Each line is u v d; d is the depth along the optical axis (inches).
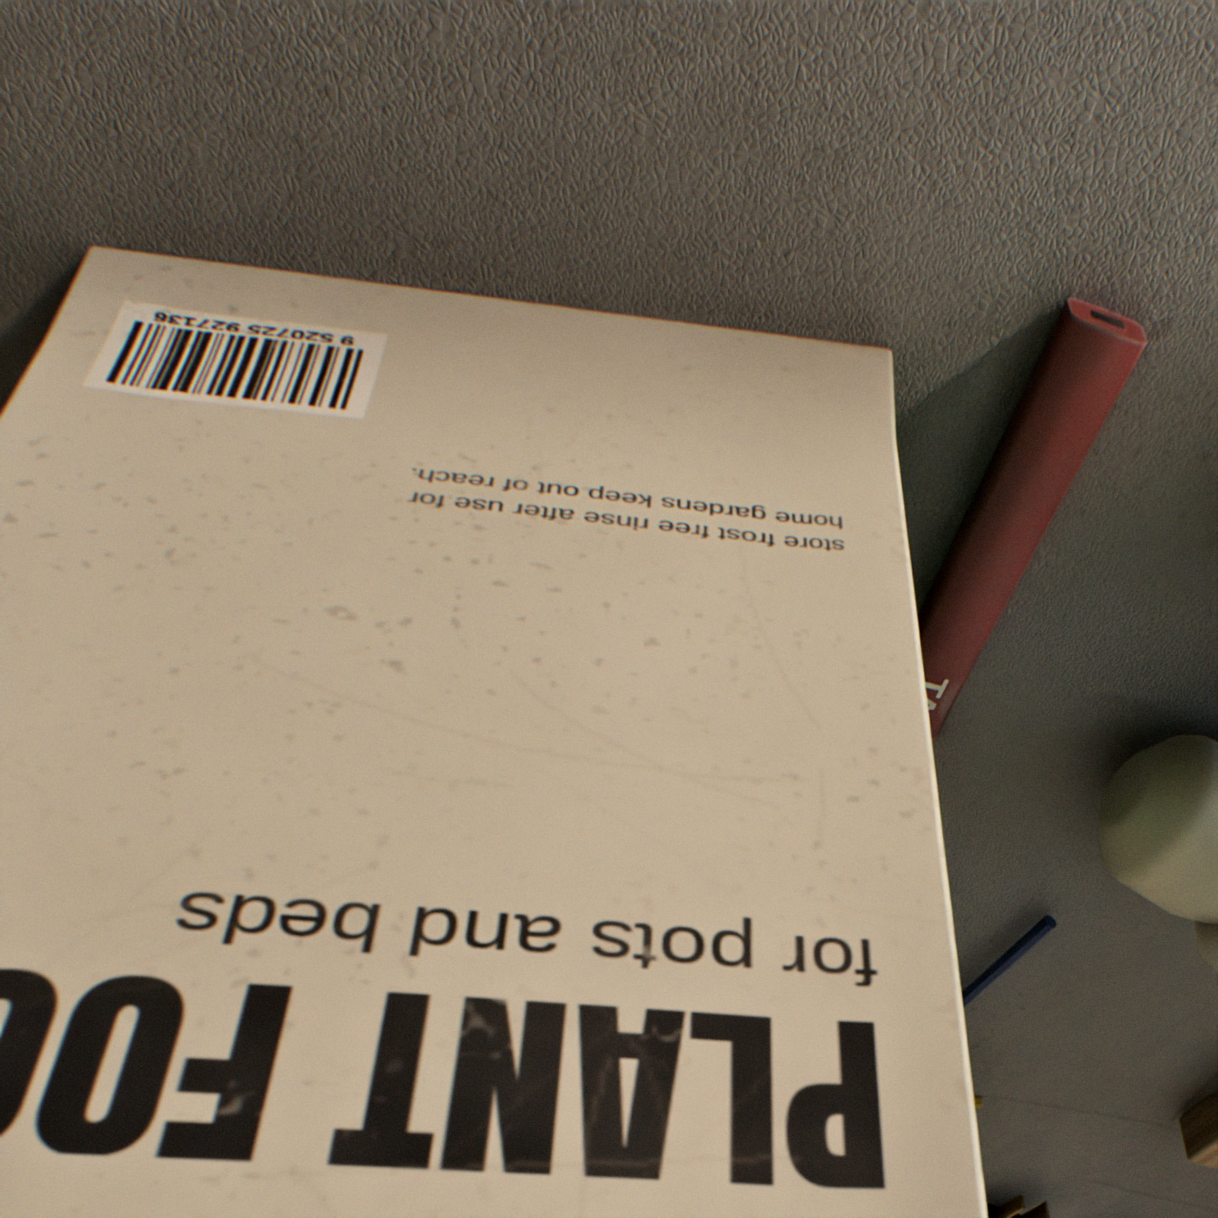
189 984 4.96
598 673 6.26
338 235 7.76
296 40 6.95
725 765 6.04
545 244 7.83
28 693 5.70
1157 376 8.61
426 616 6.31
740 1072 5.11
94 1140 4.56
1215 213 7.78
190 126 7.27
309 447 6.96
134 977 4.95
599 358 7.85
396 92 7.16
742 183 7.58
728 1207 4.77
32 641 5.88
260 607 6.19
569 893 5.47
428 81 7.12
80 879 5.17
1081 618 10.24
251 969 5.04
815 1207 4.82
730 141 7.40
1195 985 14.44
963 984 14.32
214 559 6.34
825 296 8.13
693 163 7.49
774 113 7.29
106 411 6.90
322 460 6.91
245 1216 4.48
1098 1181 18.39
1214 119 7.37
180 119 7.24
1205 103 7.30
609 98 7.21
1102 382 8.35
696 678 6.35
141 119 7.24
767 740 6.18
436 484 6.92
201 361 7.29
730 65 7.09
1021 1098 16.41
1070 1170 18.09
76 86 7.10
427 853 5.48
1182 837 10.54
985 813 12.06
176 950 5.04
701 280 8.03
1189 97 7.27
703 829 5.79
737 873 5.68
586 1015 5.14
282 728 5.76
